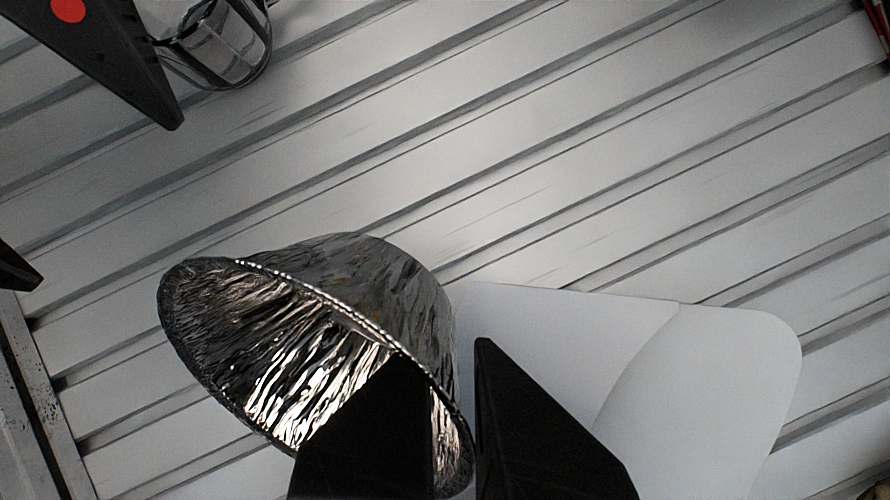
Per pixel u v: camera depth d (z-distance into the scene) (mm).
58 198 340
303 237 331
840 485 319
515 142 327
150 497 334
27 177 347
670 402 312
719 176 320
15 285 140
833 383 310
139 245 336
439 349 149
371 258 155
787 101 320
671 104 324
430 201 339
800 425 322
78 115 343
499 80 330
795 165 318
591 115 326
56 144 342
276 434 195
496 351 156
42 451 315
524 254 324
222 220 334
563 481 112
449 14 334
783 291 315
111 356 345
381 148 335
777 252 316
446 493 166
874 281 312
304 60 337
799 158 318
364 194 331
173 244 335
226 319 181
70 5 115
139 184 338
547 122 327
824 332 324
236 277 171
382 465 111
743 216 330
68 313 337
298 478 105
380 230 341
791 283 315
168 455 328
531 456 118
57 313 349
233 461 326
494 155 328
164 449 328
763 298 315
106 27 119
